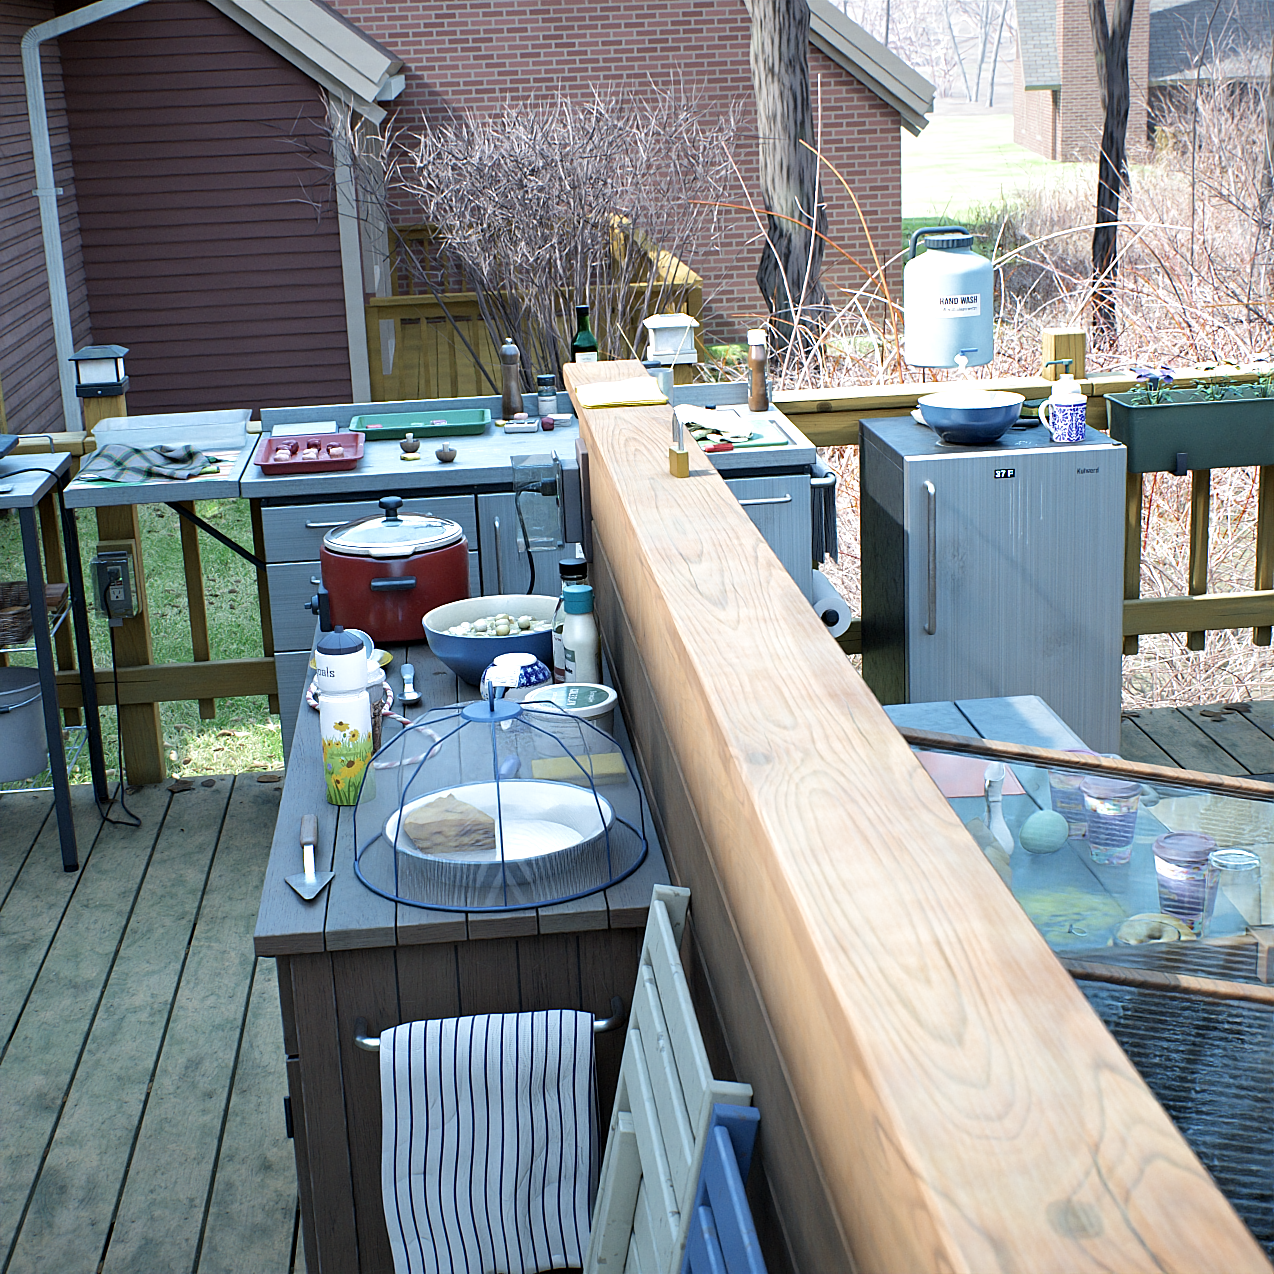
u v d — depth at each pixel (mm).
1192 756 5148
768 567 2032
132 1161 3452
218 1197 3329
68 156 12599
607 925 2226
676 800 2172
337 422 5004
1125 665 6972
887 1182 1115
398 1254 2246
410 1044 2184
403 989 2251
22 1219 3297
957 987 1115
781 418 4868
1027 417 4950
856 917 1210
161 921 4423
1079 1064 1026
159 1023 3948
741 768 1475
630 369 3343
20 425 10732
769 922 1516
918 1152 951
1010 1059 1034
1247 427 5041
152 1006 4021
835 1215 1308
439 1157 2218
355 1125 2288
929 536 4584
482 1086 2198
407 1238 2245
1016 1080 1013
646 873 2311
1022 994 1103
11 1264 3166
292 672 4546
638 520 2261
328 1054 2256
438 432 4817
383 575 3192
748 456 4503
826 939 1182
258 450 4587
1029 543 4660
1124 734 5329
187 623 8206
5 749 4697
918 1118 981
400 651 3226
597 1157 2286
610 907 2224
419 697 2941
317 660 2530
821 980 1168
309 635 4527
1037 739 3396
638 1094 2009
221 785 5248
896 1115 987
